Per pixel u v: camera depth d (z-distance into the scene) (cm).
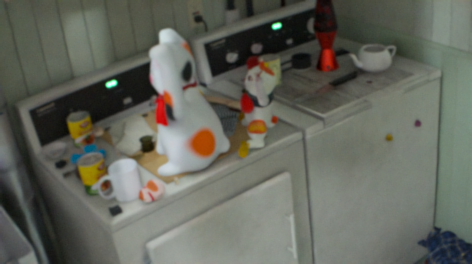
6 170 192.9
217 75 234.9
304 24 254.6
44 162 194.2
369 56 225.4
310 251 229.2
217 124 181.5
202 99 177.6
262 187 194.4
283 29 248.4
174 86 161.6
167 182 178.2
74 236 202.9
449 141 253.2
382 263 265.9
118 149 194.1
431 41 233.4
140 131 201.2
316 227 225.6
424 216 272.8
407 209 261.2
